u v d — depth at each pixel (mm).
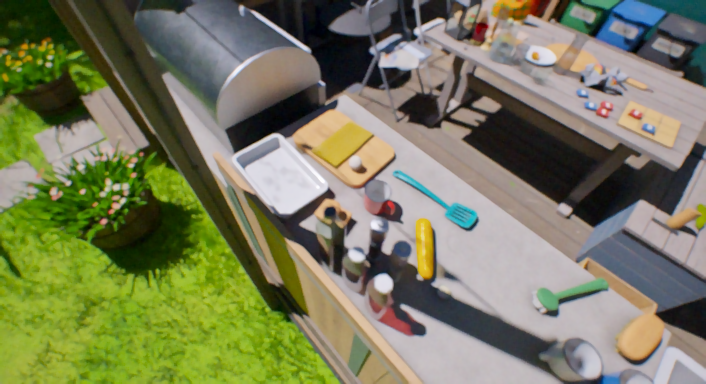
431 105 2735
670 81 1793
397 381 766
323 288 834
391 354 705
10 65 2784
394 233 965
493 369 757
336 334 1165
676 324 1715
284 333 1907
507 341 795
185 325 1911
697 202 1650
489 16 2177
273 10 3639
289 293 1636
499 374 751
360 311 825
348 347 1113
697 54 2755
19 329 1861
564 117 2710
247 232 1553
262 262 1733
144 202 1922
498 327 815
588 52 1945
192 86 1145
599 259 1767
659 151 1452
